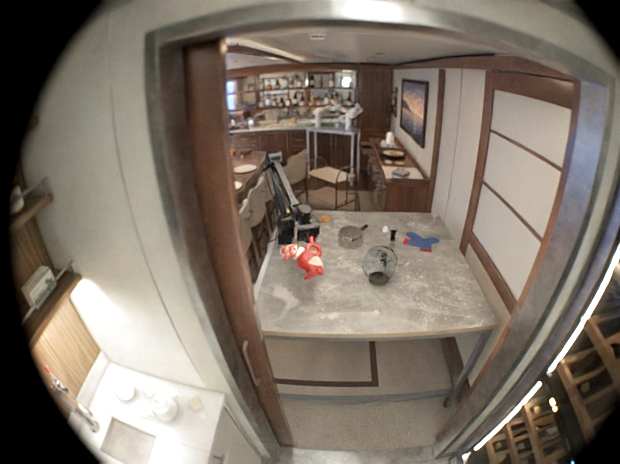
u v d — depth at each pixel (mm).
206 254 724
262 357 989
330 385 1931
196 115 586
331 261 1751
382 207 3174
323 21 419
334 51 2574
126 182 532
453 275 1627
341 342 2292
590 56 361
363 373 2025
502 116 1343
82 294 727
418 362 2092
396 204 3012
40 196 523
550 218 743
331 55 3133
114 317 764
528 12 346
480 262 1680
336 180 3686
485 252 1612
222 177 662
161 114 465
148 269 649
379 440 1535
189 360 837
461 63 1705
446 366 2035
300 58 3577
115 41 373
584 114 499
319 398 1620
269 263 1722
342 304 1439
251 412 1007
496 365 948
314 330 1288
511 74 1149
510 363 850
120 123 466
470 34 394
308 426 1631
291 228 1842
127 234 599
